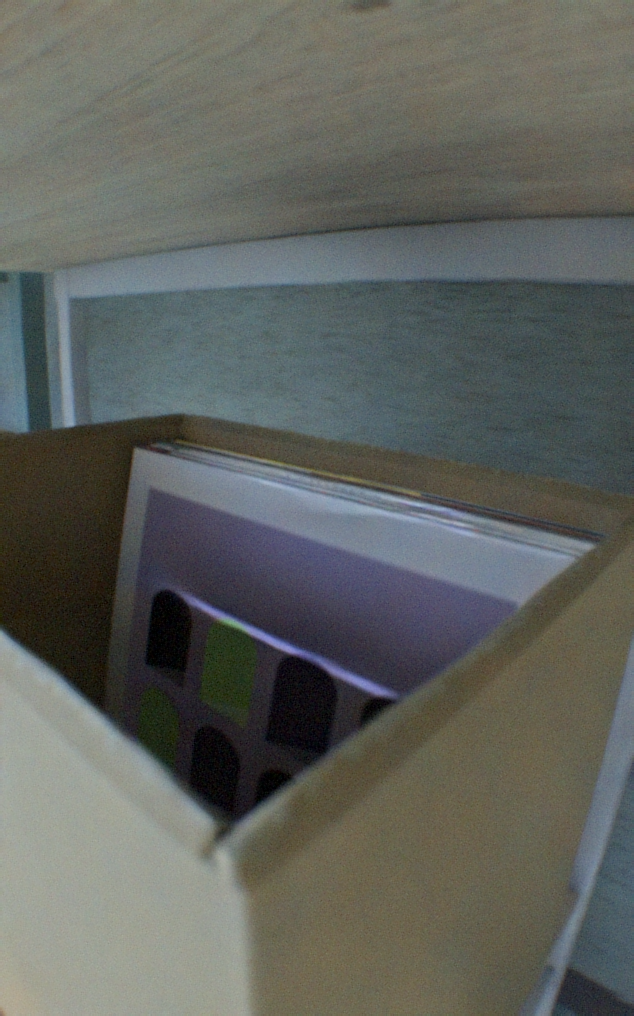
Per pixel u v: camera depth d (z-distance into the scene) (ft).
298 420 2.025
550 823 0.724
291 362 1.995
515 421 1.542
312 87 0.570
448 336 1.615
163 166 0.881
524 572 0.813
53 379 3.112
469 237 1.281
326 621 1.019
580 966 1.700
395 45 0.468
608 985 1.644
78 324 2.476
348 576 0.994
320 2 0.399
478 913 0.558
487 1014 0.782
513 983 0.885
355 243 1.473
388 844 0.352
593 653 0.680
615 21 0.393
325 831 0.293
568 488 0.917
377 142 0.754
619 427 1.374
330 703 1.008
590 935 1.659
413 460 1.088
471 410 1.616
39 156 0.790
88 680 1.438
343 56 0.494
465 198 1.067
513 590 0.821
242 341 2.125
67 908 0.451
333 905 0.315
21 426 2.878
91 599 1.407
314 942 0.308
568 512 0.918
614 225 1.084
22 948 0.647
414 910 0.417
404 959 0.427
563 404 1.451
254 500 1.133
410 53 0.482
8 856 0.546
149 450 1.344
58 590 1.318
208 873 0.265
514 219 1.209
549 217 1.163
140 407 2.613
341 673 0.996
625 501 0.863
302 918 0.292
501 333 1.517
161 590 1.301
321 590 1.028
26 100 0.574
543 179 0.885
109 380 2.741
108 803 0.324
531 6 0.386
